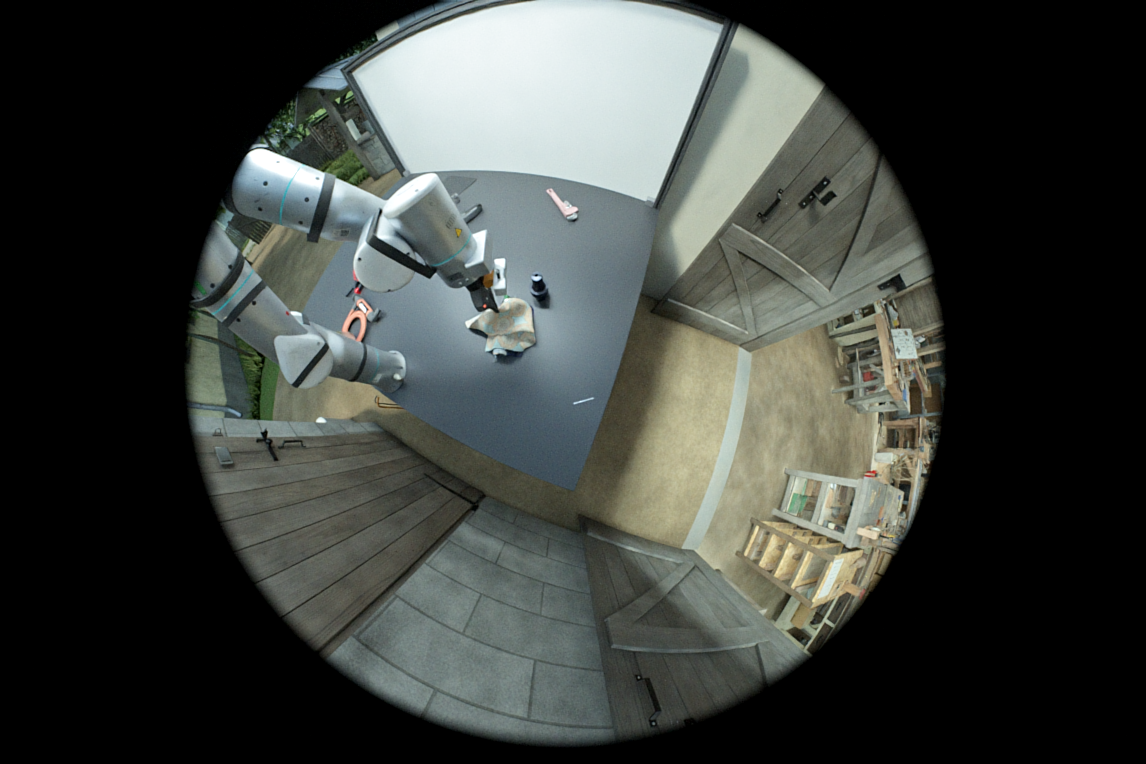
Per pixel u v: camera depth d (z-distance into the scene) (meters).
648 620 0.430
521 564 0.751
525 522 1.155
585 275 0.704
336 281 0.718
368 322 0.660
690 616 0.455
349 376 0.409
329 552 0.280
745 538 1.171
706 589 0.666
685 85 0.282
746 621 0.378
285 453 0.434
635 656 0.267
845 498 0.717
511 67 0.337
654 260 1.270
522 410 0.599
